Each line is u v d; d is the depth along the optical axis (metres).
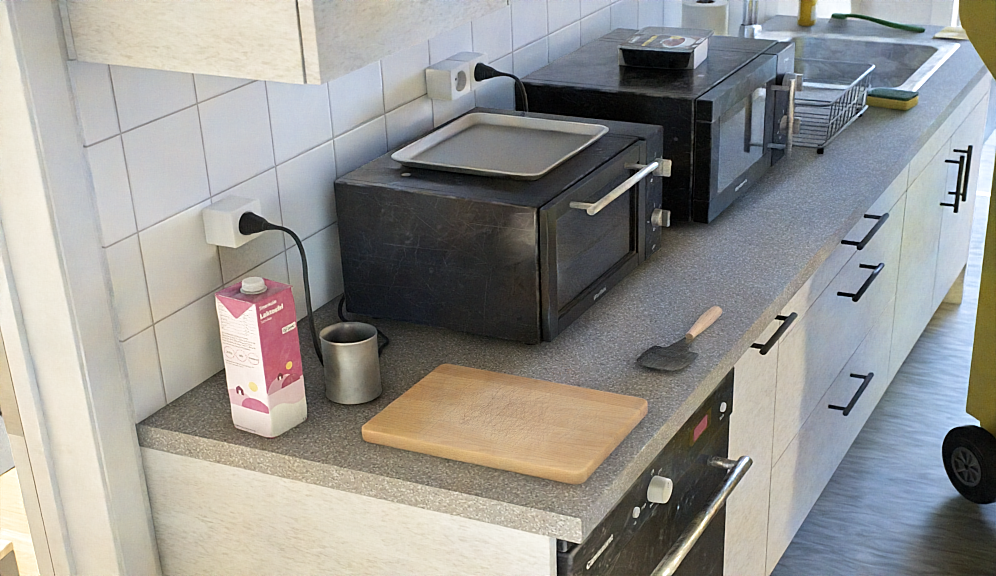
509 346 2.190
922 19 4.973
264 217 2.157
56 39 1.714
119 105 1.838
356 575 1.947
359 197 2.170
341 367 2.001
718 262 2.478
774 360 2.562
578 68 2.715
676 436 2.095
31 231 1.784
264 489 1.946
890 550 3.155
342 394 2.022
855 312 3.072
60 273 1.797
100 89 1.803
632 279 2.418
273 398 1.920
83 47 1.734
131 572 2.032
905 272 3.476
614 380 2.079
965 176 3.739
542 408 1.962
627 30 2.986
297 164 2.207
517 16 2.755
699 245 2.553
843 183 2.837
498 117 2.418
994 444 3.223
